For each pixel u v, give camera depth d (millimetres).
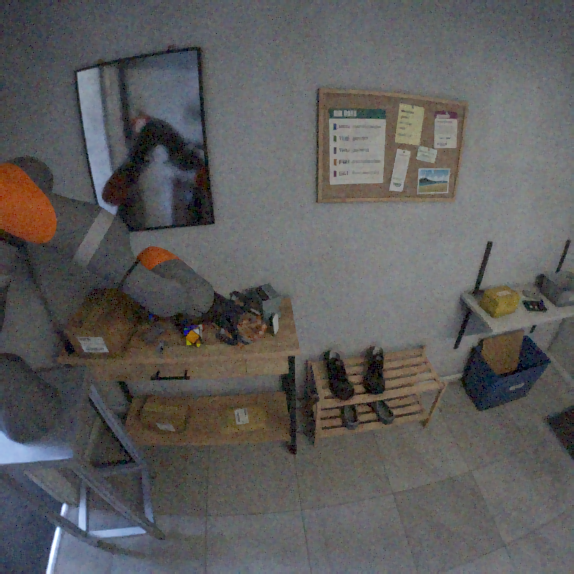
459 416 1663
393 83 984
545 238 1420
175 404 1477
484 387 1615
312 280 1368
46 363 1199
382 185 1172
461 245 1372
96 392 976
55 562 841
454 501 1217
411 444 1538
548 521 996
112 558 945
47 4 645
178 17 785
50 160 946
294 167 1112
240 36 851
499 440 1477
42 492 1139
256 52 887
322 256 1314
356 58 929
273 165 1098
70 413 771
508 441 1460
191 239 1202
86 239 548
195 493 1304
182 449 1519
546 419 1527
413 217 1270
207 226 1184
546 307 1391
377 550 1059
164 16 774
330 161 1102
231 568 994
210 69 896
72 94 845
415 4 829
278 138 1050
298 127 1038
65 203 511
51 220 486
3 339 929
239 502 1280
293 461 1487
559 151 1166
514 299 1314
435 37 897
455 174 1177
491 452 1421
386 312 1516
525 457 1347
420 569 954
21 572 733
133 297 623
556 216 1356
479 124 1083
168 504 1235
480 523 1089
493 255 1428
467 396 1785
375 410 1608
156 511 1194
